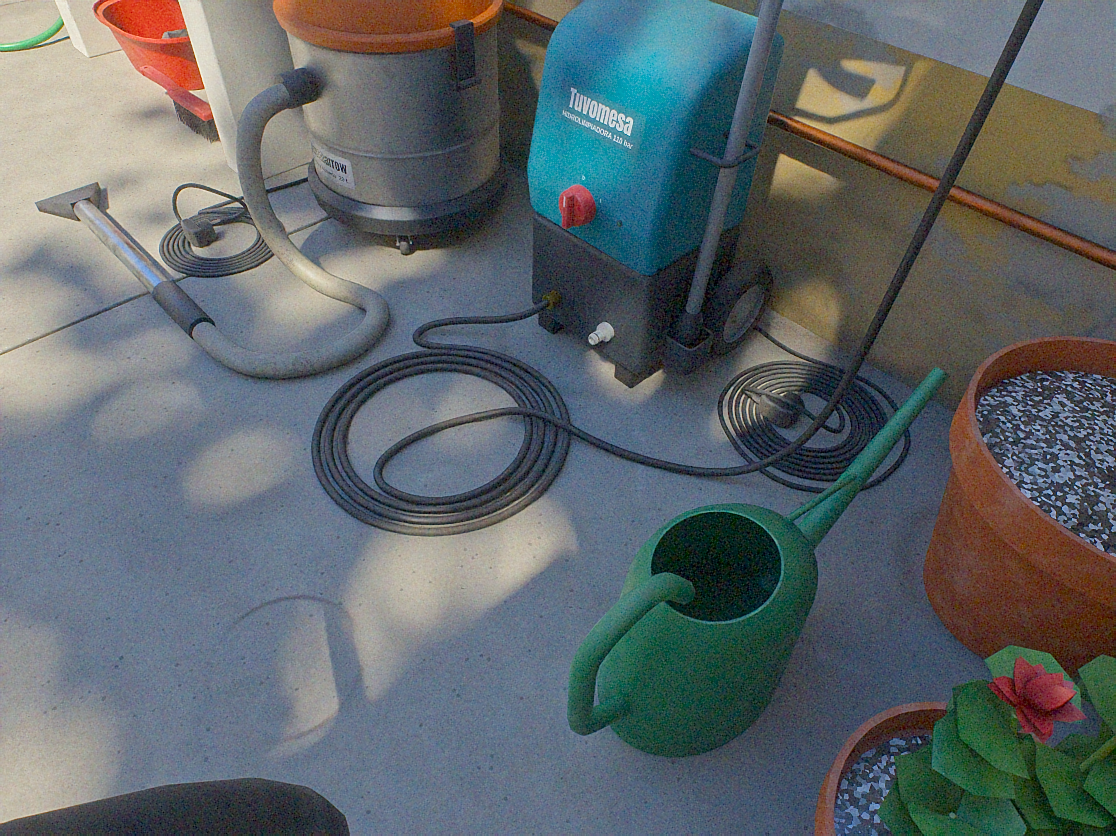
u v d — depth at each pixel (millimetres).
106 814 215
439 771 722
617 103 841
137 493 936
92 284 1217
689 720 681
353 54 1045
